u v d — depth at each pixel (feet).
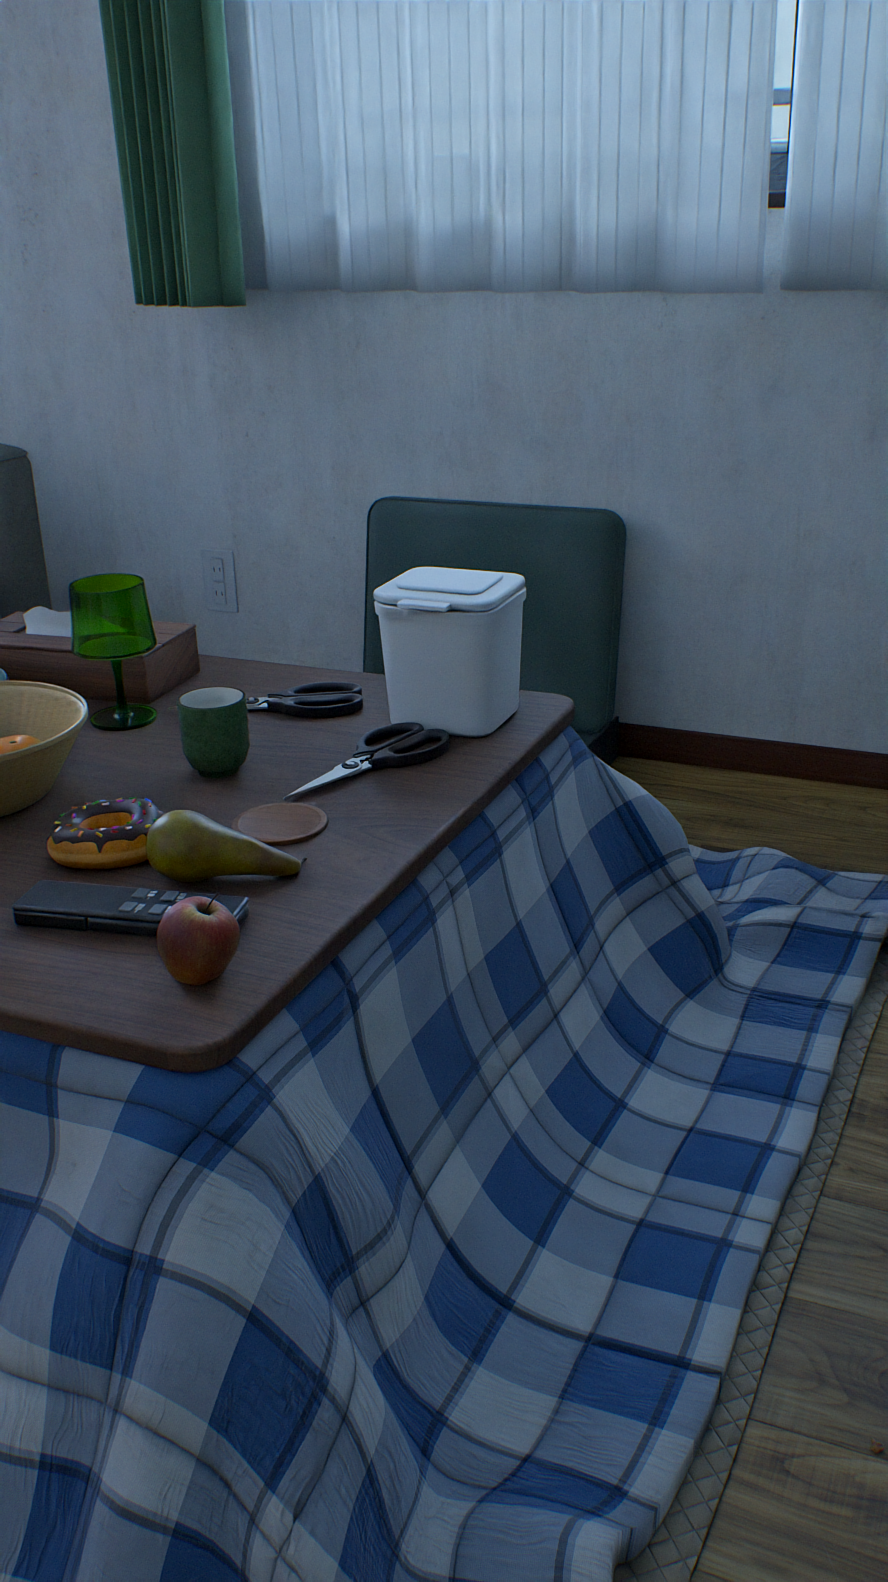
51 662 5.655
